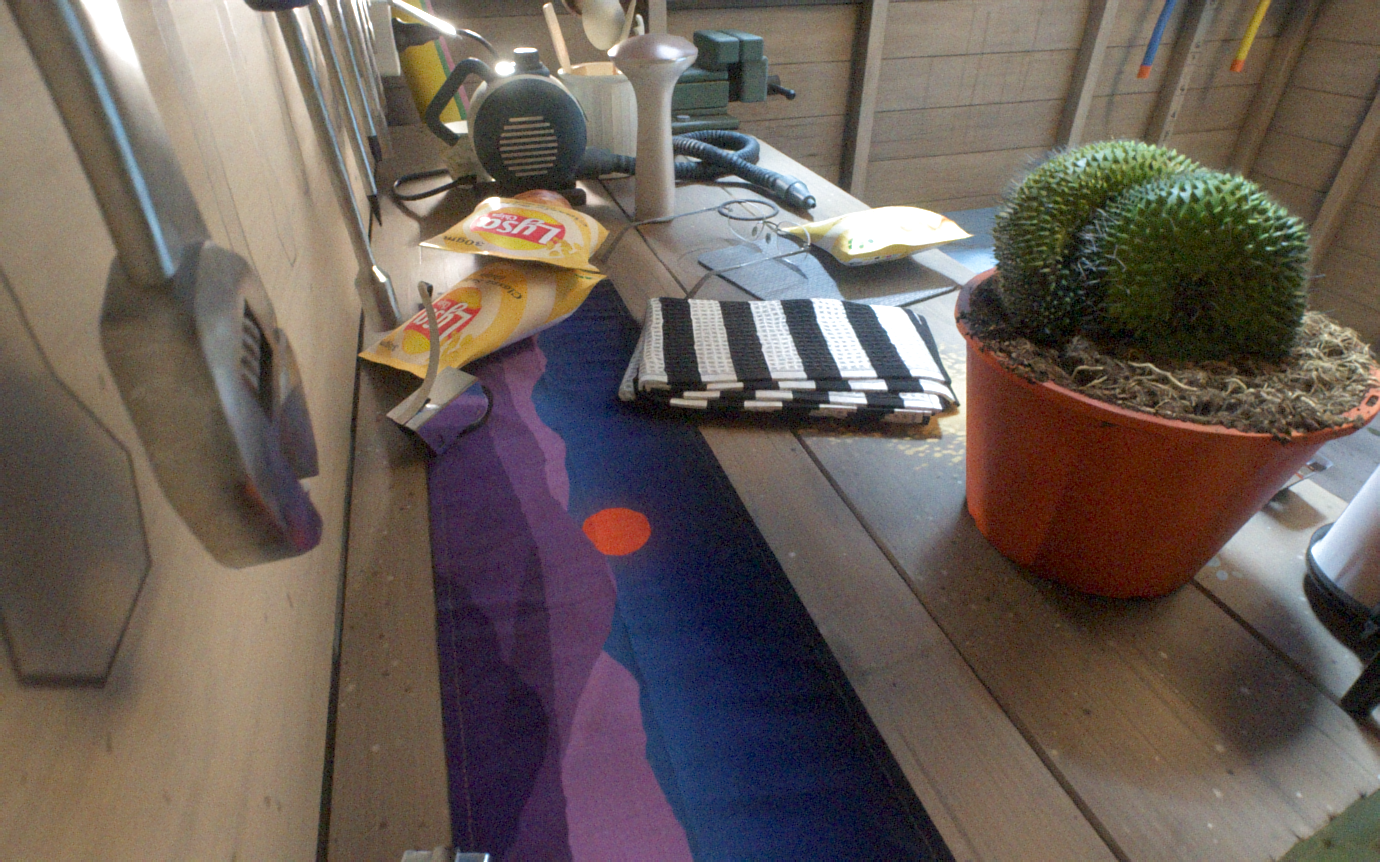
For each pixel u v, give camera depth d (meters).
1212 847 0.263
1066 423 0.310
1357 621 0.340
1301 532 0.397
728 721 0.303
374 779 0.284
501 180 0.802
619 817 0.271
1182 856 0.260
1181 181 0.319
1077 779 0.284
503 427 0.479
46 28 0.098
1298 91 2.080
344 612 0.353
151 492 0.182
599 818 0.271
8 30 0.154
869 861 0.257
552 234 0.564
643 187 0.777
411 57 1.194
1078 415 0.303
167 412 0.115
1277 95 2.112
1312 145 2.069
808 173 0.948
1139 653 0.332
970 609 0.354
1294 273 0.314
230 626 0.218
